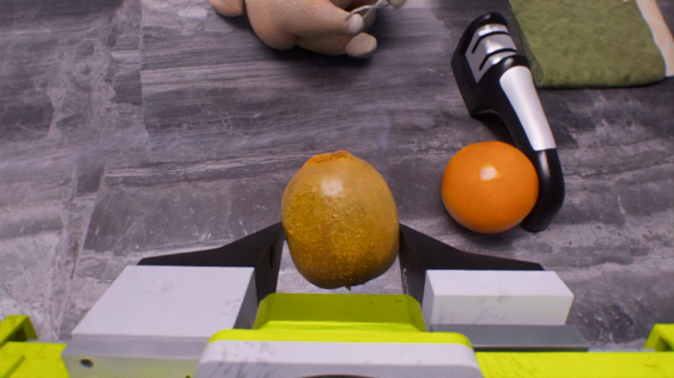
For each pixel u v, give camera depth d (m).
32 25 0.447
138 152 0.372
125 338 0.091
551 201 0.311
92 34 0.442
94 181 0.357
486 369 0.096
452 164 0.312
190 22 0.453
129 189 0.354
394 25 0.458
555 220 0.349
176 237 0.334
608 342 0.303
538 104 0.329
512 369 0.096
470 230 0.343
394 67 0.428
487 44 0.366
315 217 0.145
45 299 0.308
